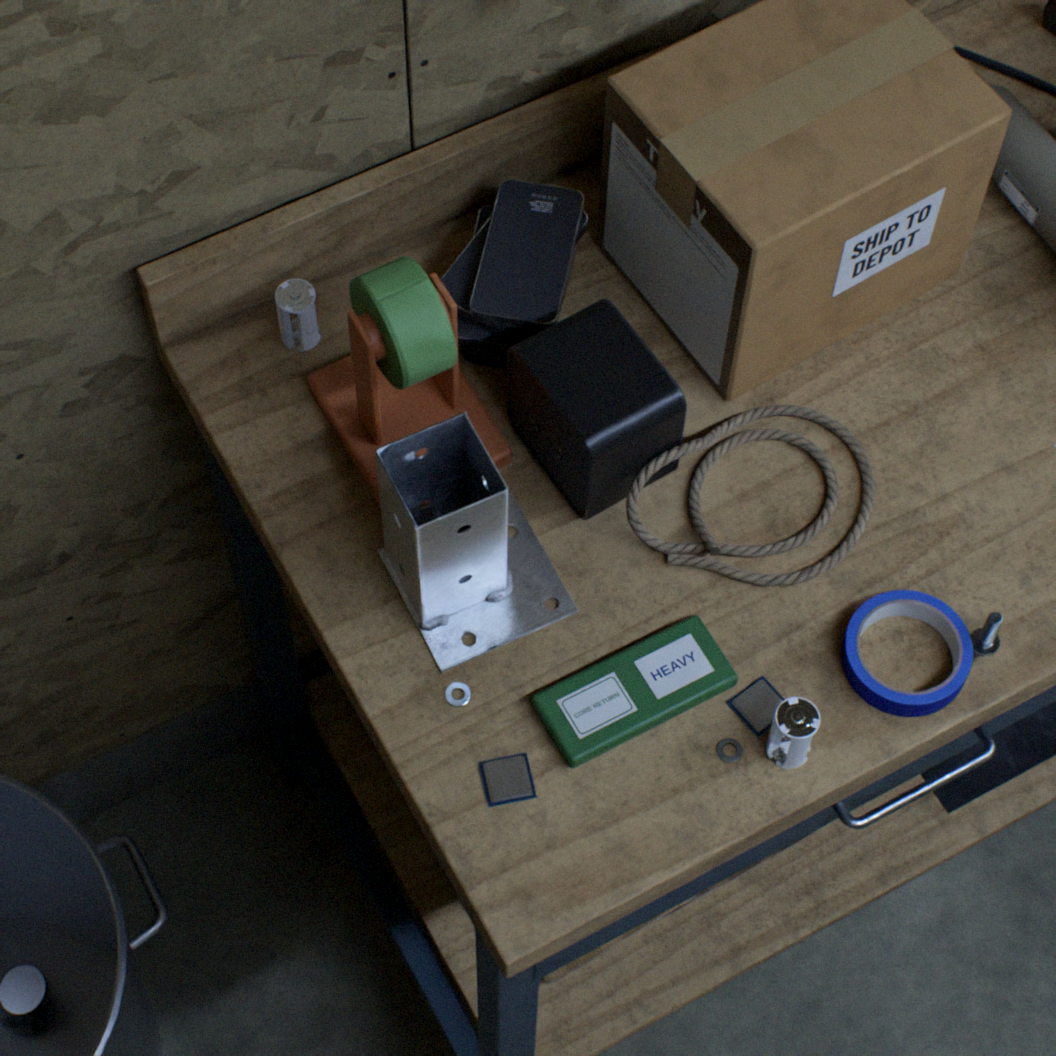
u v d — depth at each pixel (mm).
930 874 2451
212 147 1611
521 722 1567
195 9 1482
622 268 1761
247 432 1693
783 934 2210
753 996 2378
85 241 1625
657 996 2176
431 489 1585
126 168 1581
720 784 1543
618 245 1744
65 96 1486
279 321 1710
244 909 2427
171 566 2099
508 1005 1691
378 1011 2368
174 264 1666
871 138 1572
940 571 1632
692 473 1676
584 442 1545
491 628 1603
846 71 1604
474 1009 2169
